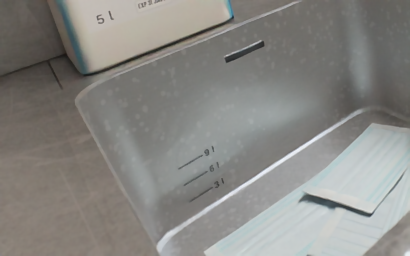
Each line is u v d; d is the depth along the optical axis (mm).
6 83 501
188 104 512
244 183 563
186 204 517
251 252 439
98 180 273
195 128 519
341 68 659
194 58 513
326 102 644
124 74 465
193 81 514
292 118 607
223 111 540
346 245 421
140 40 494
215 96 532
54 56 563
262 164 580
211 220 513
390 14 605
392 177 502
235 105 550
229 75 543
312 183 514
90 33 461
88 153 307
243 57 554
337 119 660
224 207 530
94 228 232
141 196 479
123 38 483
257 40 565
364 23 650
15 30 534
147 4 495
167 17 512
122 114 465
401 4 583
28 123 380
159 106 490
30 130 366
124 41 484
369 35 651
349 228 440
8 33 530
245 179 565
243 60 554
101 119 445
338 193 485
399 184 500
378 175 510
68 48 487
